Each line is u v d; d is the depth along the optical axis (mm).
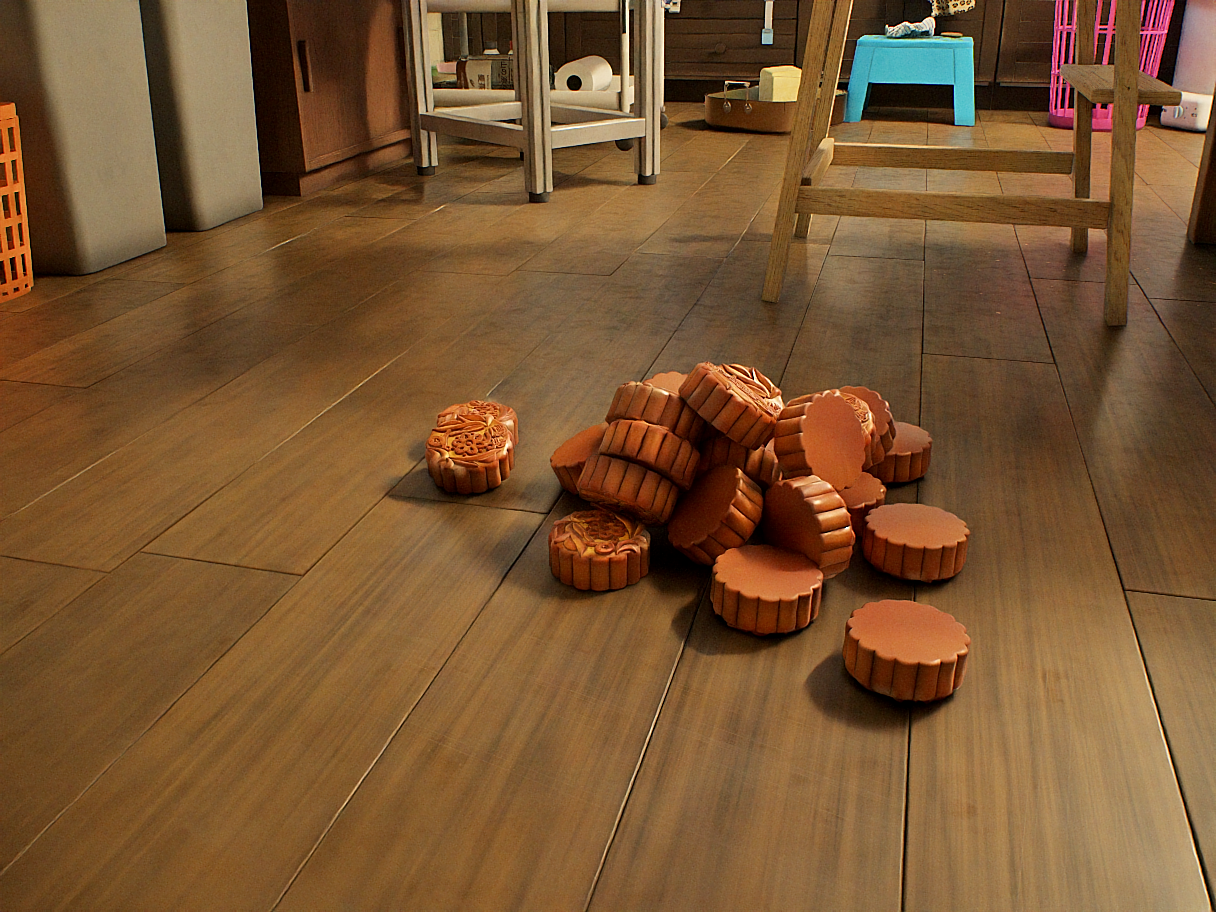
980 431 1082
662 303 1503
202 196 1943
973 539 881
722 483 840
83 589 826
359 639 762
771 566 780
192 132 1891
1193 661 722
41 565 861
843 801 608
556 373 1251
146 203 1798
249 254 1798
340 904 544
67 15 1569
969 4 3217
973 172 2416
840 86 3540
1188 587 808
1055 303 1484
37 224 1663
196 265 1737
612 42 3627
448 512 937
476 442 971
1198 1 2934
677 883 555
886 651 680
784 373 1243
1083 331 1371
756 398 862
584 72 2768
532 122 2073
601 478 841
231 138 2002
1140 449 1038
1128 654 731
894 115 3331
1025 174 2390
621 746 654
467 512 937
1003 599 797
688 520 845
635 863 568
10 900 546
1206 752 638
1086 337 1349
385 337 1383
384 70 2555
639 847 578
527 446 1063
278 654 746
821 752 646
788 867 563
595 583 813
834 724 670
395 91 2620
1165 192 2200
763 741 656
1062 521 907
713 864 566
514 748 653
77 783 627
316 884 556
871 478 909
